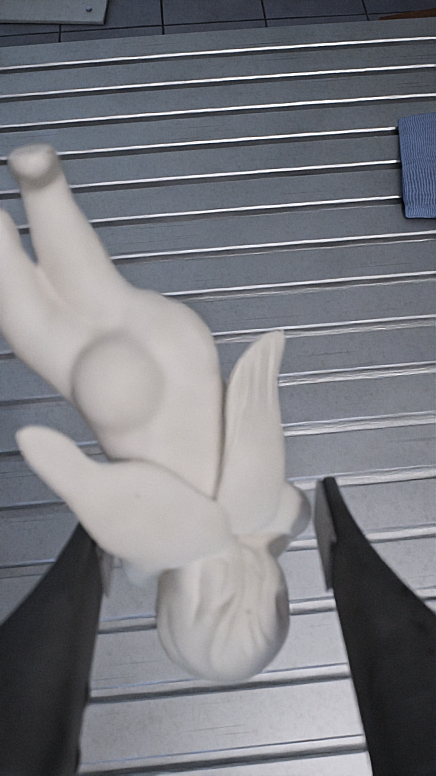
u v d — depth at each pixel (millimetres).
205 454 132
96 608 130
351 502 485
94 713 426
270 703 428
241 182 620
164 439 128
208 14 1975
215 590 135
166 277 574
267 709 426
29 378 533
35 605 118
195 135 647
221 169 627
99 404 122
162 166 630
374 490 489
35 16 1961
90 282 130
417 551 469
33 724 99
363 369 535
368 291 565
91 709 427
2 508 491
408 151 619
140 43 708
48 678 105
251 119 656
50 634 112
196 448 130
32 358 128
